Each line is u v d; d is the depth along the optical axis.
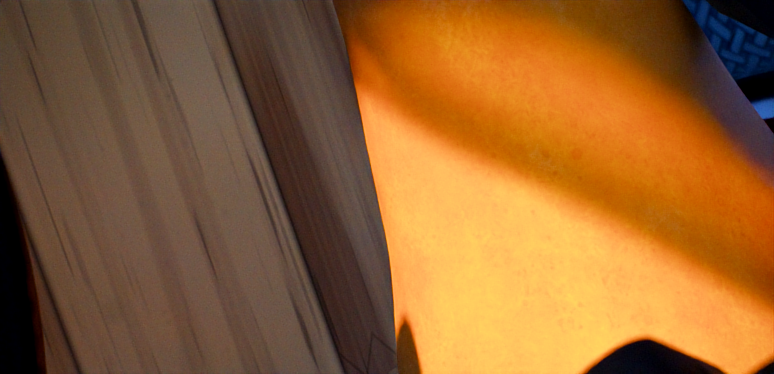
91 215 0.194
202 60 0.210
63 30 0.195
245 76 0.215
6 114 0.187
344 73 0.229
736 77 0.768
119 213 0.197
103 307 0.193
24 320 0.114
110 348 0.192
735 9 0.148
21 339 0.114
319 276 0.219
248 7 0.218
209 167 0.208
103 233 0.194
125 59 0.201
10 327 0.114
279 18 0.221
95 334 0.191
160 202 0.202
